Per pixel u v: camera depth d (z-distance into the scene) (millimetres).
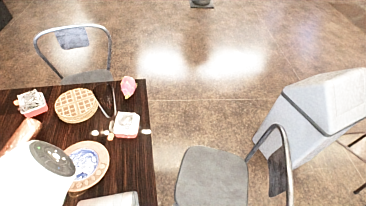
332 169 1622
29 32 2663
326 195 1488
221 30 2925
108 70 1606
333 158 1686
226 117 1913
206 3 3339
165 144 1700
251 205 1421
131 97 1011
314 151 1309
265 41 2795
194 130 1803
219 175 1094
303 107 1175
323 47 2771
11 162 233
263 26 3061
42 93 1000
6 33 2625
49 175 235
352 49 2777
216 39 2766
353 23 3279
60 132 865
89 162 773
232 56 2535
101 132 874
